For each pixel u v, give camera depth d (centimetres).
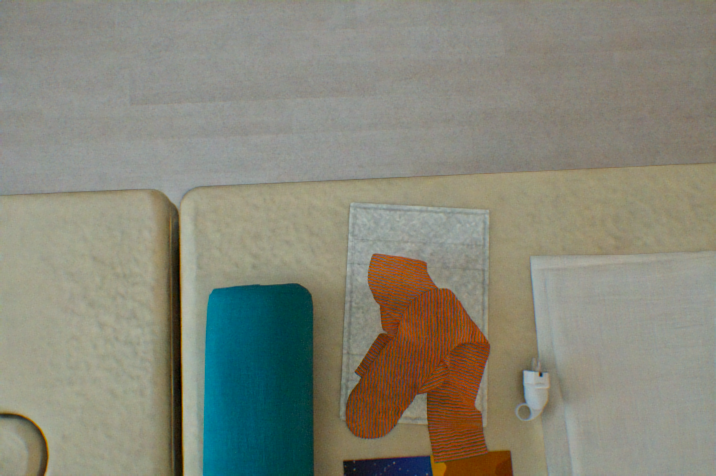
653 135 143.8
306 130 142.3
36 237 74.8
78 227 75.1
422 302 73.5
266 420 60.5
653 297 74.5
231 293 63.1
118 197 75.9
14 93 142.4
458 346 73.1
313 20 146.8
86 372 72.3
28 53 144.1
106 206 75.5
